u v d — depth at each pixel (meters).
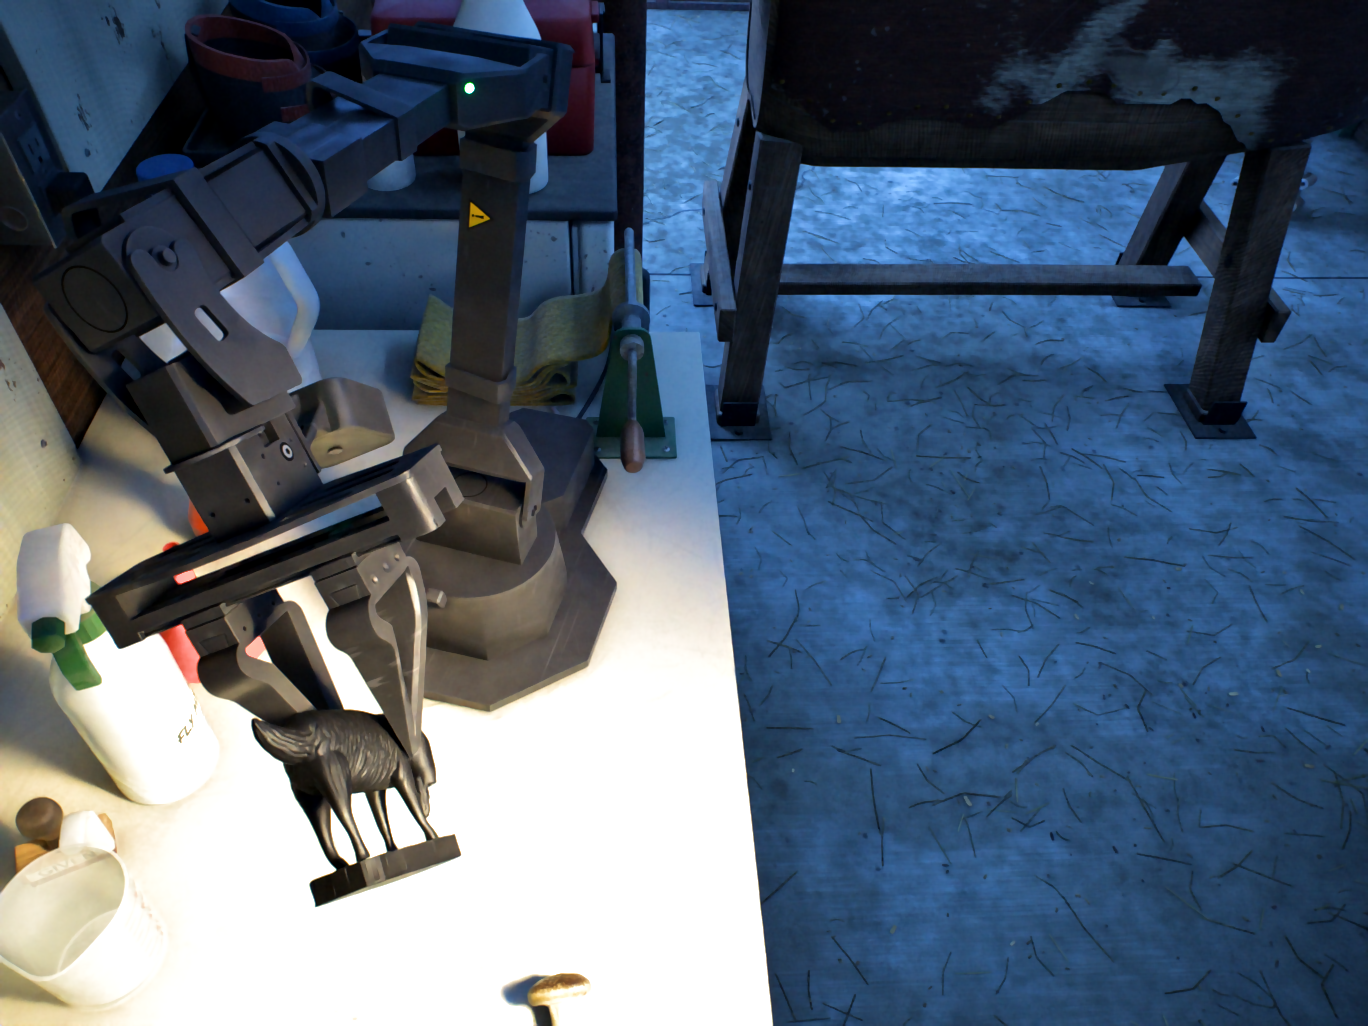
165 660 0.671
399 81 0.545
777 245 2.167
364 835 0.723
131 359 0.404
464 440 0.740
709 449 1.013
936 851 1.684
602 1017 0.645
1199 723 1.874
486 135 0.666
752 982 0.663
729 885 0.707
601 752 0.774
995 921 1.607
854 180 3.224
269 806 0.735
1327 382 2.593
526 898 0.696
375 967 0.661
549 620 0.829
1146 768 1.805
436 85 0.544
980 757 1.809
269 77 1.109
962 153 2.081
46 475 0.904
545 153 1.116
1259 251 2.228
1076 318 2.746
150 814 0.728
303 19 1.227
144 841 0.714
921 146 2.059
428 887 0.699
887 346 2.632
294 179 0.443
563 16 1.091
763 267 2.191
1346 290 2.889
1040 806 1.747
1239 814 1.750
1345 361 2.657
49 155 0.859
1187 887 1.656
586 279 1.186
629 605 0.873
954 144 2.056
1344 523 2.245
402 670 0.429
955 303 2.775
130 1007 0.640
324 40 1.247
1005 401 2.494
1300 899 1.651
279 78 1.114
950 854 1.682
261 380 0.390
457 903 0.692
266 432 0.416
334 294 1.186
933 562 2.122
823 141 2.040
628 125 1.643
